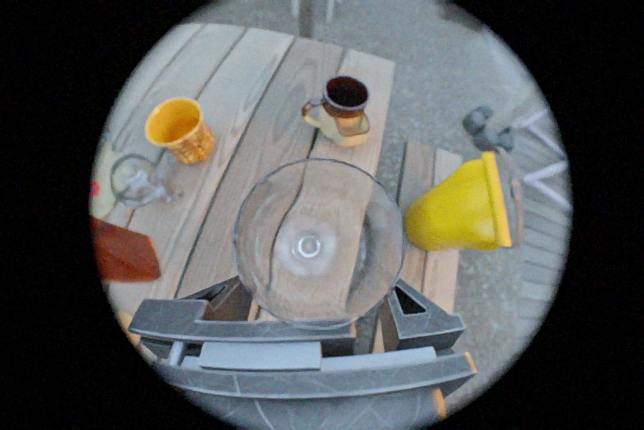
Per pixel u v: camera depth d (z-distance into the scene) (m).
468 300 1.113
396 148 1.356
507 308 1.121
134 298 0.311
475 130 1.419
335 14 1.756
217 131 0.422
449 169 0.811
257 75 0.480
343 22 1.725
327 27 1.668
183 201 0.372
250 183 0.397
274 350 0.064
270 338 0.065
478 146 1.422
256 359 0.061
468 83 1.670
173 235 0.352
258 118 0.442
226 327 0.068
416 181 0.775
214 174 0.394
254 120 0.440
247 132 0.429
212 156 0.405
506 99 1.687
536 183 1.385
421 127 1.436
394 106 1.465
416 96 1.526
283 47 0.520
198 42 0.501
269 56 0.504
